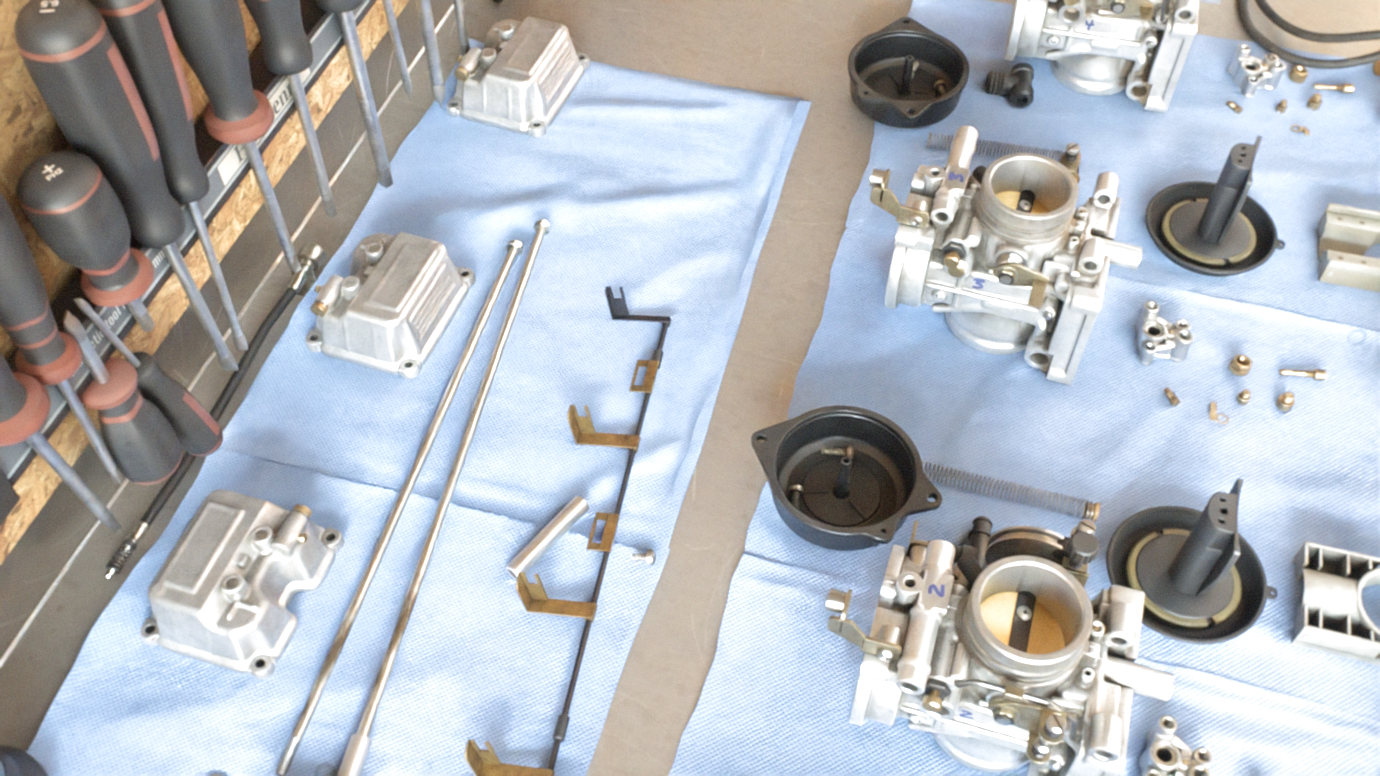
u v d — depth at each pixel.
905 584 0.509
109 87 0.482
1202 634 0.590
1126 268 0.727
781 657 0.586
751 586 0.606
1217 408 0.667
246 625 0.567
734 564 0.615
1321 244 0.734
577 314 0.708
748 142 0.789
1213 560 0.569
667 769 0.555
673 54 0.842
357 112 0.782
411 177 0.773
